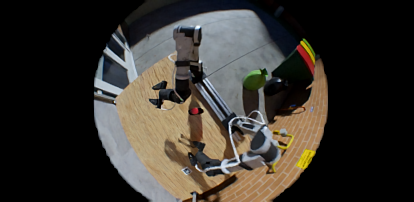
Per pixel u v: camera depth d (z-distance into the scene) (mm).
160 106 377
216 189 839
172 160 532
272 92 1493
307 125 691
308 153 412
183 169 525
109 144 286
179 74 290
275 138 1076
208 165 290
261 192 457
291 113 1207
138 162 449
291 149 666
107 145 264
